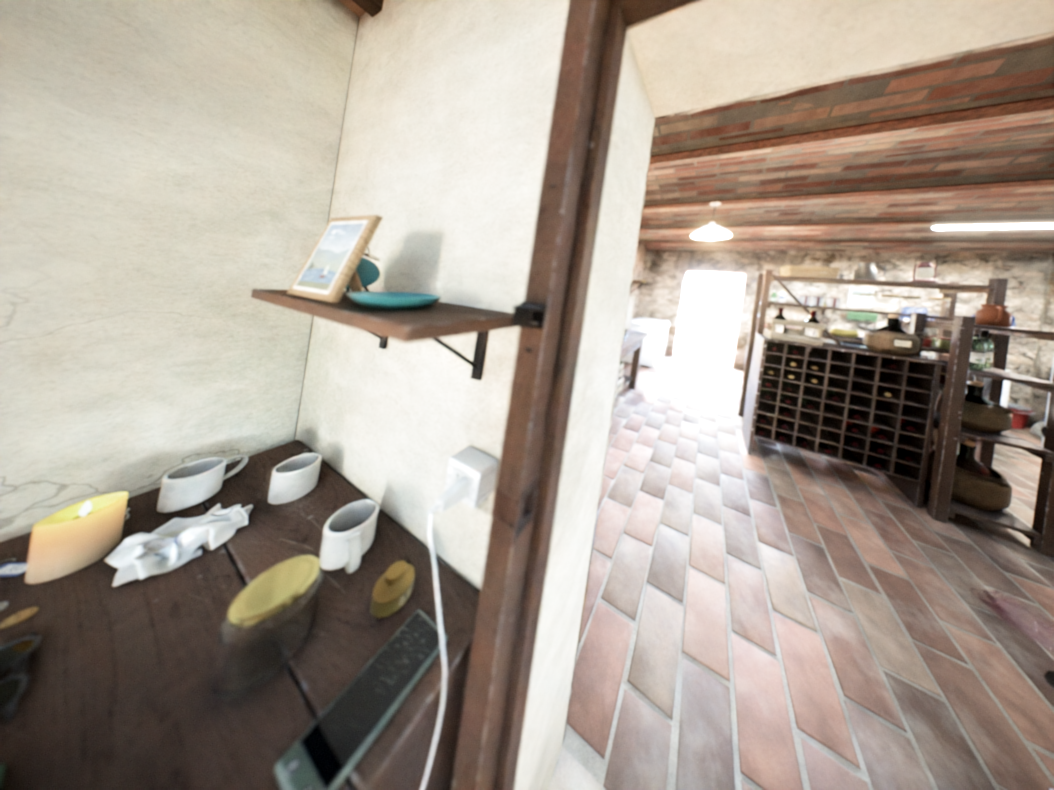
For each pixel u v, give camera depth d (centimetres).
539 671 43.2
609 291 49.4
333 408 74.2
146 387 60.2
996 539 128.7
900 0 34.6
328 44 79.2
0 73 44.6
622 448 176.9
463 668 40.6
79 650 35.5
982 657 83.1
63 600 40.3
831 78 47.2
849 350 163.6
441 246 57.9
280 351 78.6
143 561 44.3
